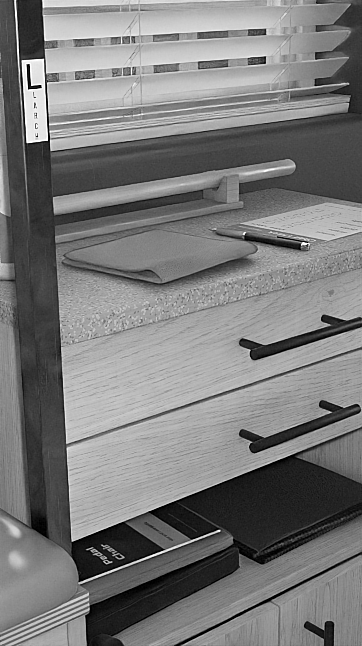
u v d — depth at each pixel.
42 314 0.868
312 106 1.741
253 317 1.189
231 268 1.178
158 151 1.490
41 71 0.819
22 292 0.868
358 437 1.566
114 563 1.270
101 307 1.047
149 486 1.144
